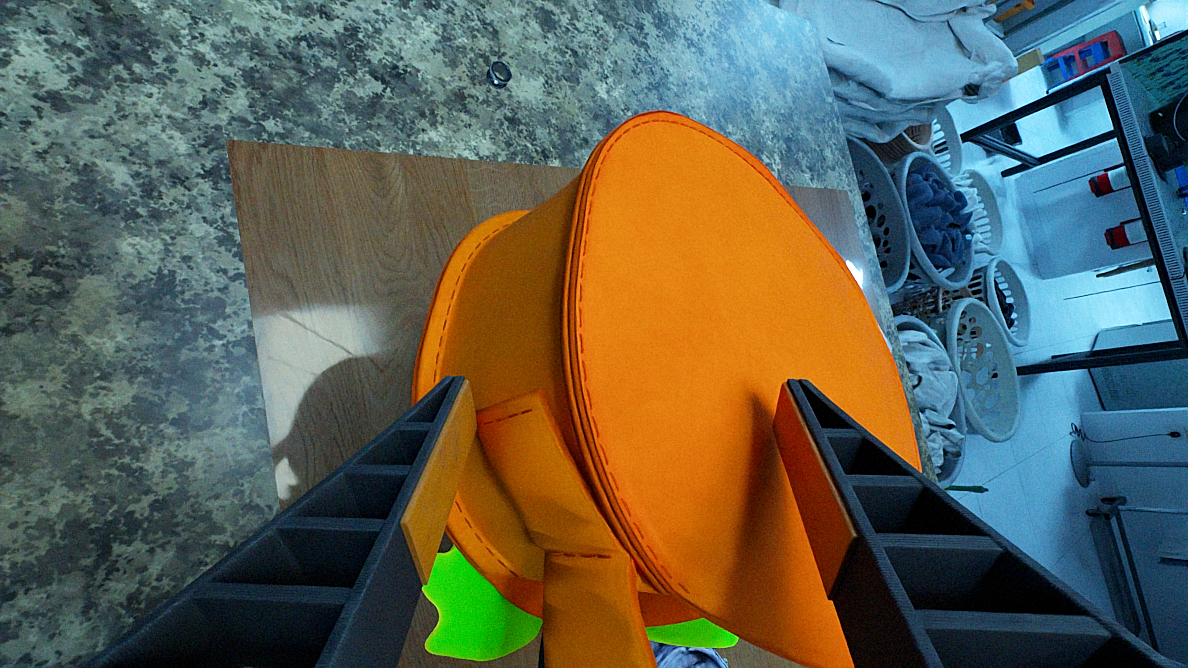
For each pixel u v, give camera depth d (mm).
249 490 276
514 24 439
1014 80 4611
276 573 79
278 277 303
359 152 344
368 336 324
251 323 292
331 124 338
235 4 320
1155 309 6060
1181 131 2689
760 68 642
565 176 436
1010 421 1779
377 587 71
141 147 280
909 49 1466
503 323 119
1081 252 3750
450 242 367
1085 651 62
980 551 71
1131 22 4981
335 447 302
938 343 1562
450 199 374
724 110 582
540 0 461
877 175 1604
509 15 438
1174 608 3482
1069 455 3517
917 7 1456
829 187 678
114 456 250
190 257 282
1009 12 3811
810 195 646
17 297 242
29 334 242
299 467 290
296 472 289
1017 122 4402
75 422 245
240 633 73
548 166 429
